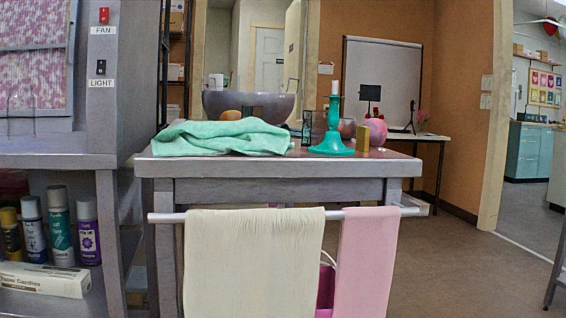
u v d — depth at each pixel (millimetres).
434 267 2350
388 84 3685
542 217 3434
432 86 3867
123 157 771
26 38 972
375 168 781
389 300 1940
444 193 3665
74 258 1039
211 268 687
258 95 1325
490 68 2972
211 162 708
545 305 1728
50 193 962
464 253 2575
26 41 974
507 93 2886
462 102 3378
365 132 854
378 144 944
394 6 3661
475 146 3204
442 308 1842
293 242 710
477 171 3175
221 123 820
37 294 833
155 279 1383
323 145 820
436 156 3813
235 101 1323
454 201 3499
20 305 766
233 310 702
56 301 819
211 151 749
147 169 685
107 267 748
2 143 788
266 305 706
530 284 2042
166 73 1656
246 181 769
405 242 2791
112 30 665
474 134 3216
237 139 802
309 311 737
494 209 3043
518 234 2953
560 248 1665
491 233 2991
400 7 3676
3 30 947
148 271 1372
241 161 720
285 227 700
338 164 762
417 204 3462
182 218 662
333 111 817
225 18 7282
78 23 1012
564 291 1898
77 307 811
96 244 1022
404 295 1992
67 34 953
